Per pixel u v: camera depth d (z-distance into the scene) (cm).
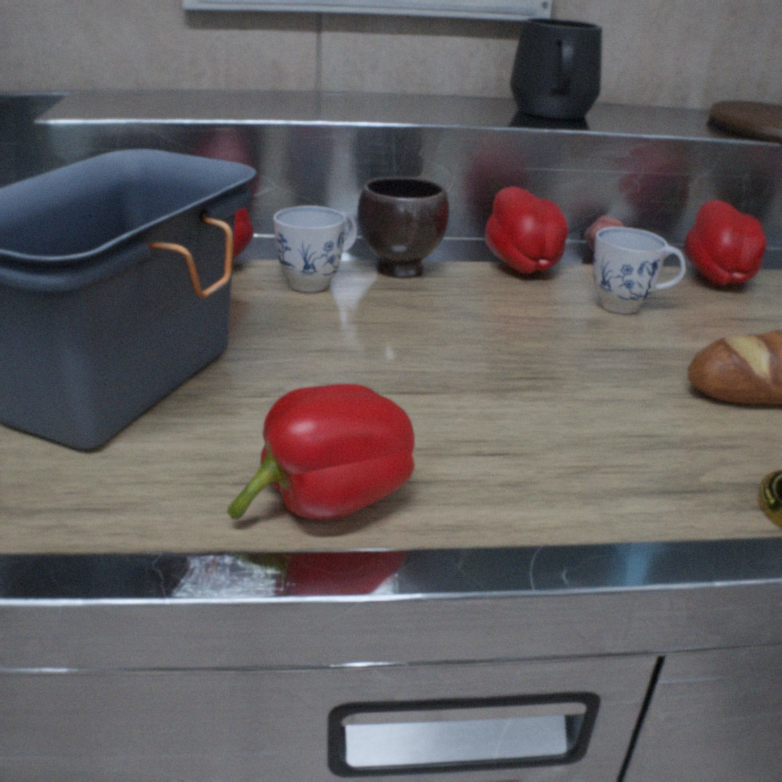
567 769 55.4
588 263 85.7
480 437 56.3
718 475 53.8
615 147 86.3
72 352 47.9
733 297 79.9
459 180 86.7
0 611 41.3
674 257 88.8
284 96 92.7
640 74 98.9
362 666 45.5
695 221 91.2
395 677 49.1
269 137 82.7
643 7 94.9
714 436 57.9
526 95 88.5
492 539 47.3
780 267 88.4
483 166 86.1
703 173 88.5
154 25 91.3
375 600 43.1
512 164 86.3
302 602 42.7
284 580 43.8
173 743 50.5
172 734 50.0
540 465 53.9
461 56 96.2
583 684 51.0
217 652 44.0
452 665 46.1
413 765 53.6
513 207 78.6
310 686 48.8
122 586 42.7
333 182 85.6
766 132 87.3
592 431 57.7
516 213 78.1
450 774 54.4
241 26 92.3
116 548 45.0
